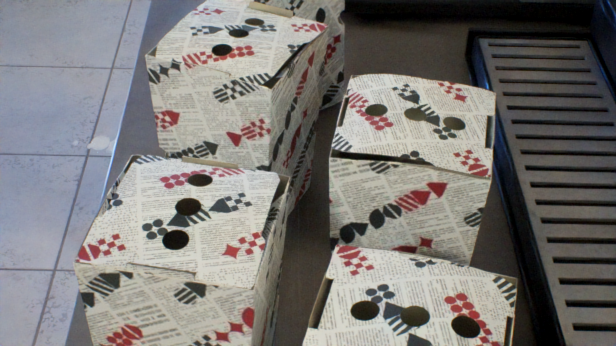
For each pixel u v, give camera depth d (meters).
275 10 0.751
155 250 0.534
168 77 0.701
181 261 0.529
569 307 0.677
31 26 2.852
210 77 0.684
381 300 0.506
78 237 2.134
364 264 0.531
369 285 0.517
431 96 0.657
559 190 0.779
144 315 0.545
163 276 0.522
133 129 0.891
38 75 2.645
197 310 0.534
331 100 0.918
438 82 0.672
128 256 0.531
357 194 0.625
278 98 0.685
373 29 1.047
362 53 1.008
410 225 0.633
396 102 0.648
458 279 0.518
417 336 0.484
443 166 0.601
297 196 0.805
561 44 0.963
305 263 0.757
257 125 0.692
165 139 0.742
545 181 0.788
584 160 0.812
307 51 0.710
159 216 0.552
